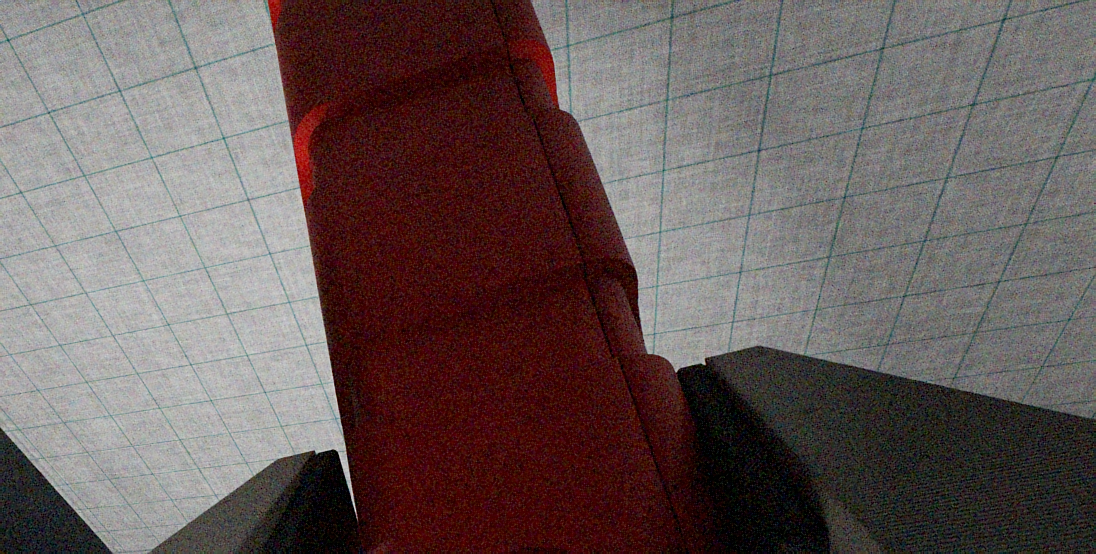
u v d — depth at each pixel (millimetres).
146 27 522
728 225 587
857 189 553
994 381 674
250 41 521
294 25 90
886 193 553
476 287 69
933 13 463
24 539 2877
